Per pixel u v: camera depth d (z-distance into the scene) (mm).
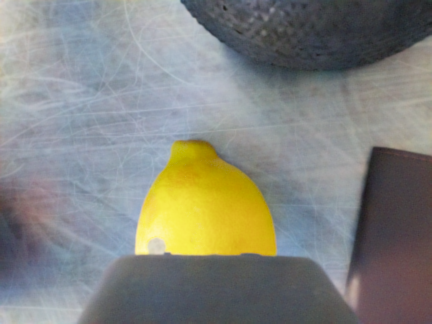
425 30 122
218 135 186
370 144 174
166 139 190
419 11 112
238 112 184
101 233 197
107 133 195
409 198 161
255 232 143
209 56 185
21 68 202
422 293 161
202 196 143
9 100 203
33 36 200
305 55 125
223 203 142
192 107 187
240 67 183
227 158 185
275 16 115
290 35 119
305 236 180
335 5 109
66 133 199
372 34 116
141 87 191
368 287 165
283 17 115
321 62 129
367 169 175
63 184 200
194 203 142
